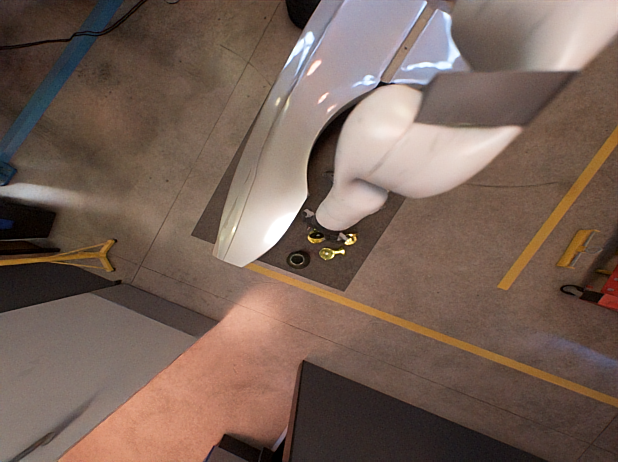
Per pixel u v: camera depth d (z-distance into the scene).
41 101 1.586
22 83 1.629
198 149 1.471
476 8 0.068
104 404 0.741
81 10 1.538
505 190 1.241
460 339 1.308
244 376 1.502
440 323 1.319
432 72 0.462
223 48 1.417
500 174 1.241
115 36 1.513
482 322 1.288
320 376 1.331
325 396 1.177
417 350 1.344
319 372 1.367
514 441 1.294
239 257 0.505
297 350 1.444
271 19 1.369
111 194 1.573
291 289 1.430
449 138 0.090
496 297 1.272
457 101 0.078
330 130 0.578
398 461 0.939
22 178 1.667
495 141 0.084
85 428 0.658
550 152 1.204
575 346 1.230
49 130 1.617
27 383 0.725
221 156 1.452
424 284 1.321
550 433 1.267
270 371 1.475
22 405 0.661
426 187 0.113
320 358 1.426
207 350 1.529
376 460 0.909
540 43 0.064
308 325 1.426
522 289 1.252
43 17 1.581
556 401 1.255
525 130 1.215
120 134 1.542
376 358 1.378
